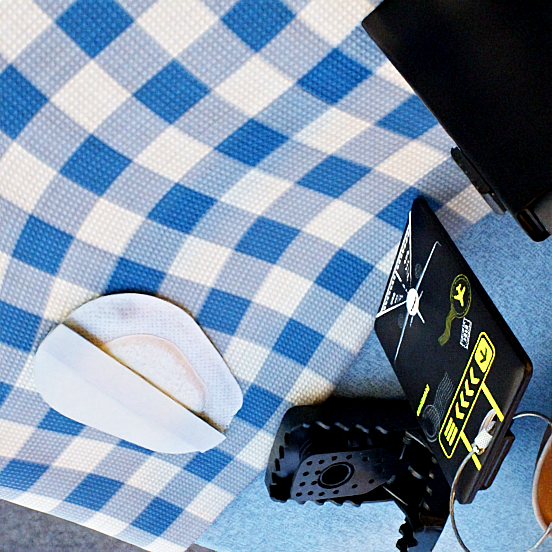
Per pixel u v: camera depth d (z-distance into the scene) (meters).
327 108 0.270
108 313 0.292
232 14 0.246
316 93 0.266
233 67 0.255
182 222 0.281
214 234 0.287
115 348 0.301
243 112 0.264
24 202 0.264
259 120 0.267
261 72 0.258
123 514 0.349
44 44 0.238
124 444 0.331
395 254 0.307
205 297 0.300
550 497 0.393
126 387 0.310
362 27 0.257
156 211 0.277
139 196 0.272
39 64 0.241
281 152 0.275
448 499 0.314
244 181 0.278
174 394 0.320
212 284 0.298
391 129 0.279
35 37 0.236
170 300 0.298
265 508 0.373
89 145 0.259
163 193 0.274
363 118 0.274
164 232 0.282
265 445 0.348
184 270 0.292
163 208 0.277
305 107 0.268
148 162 0.266
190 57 0.250
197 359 0.314
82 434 0.324
